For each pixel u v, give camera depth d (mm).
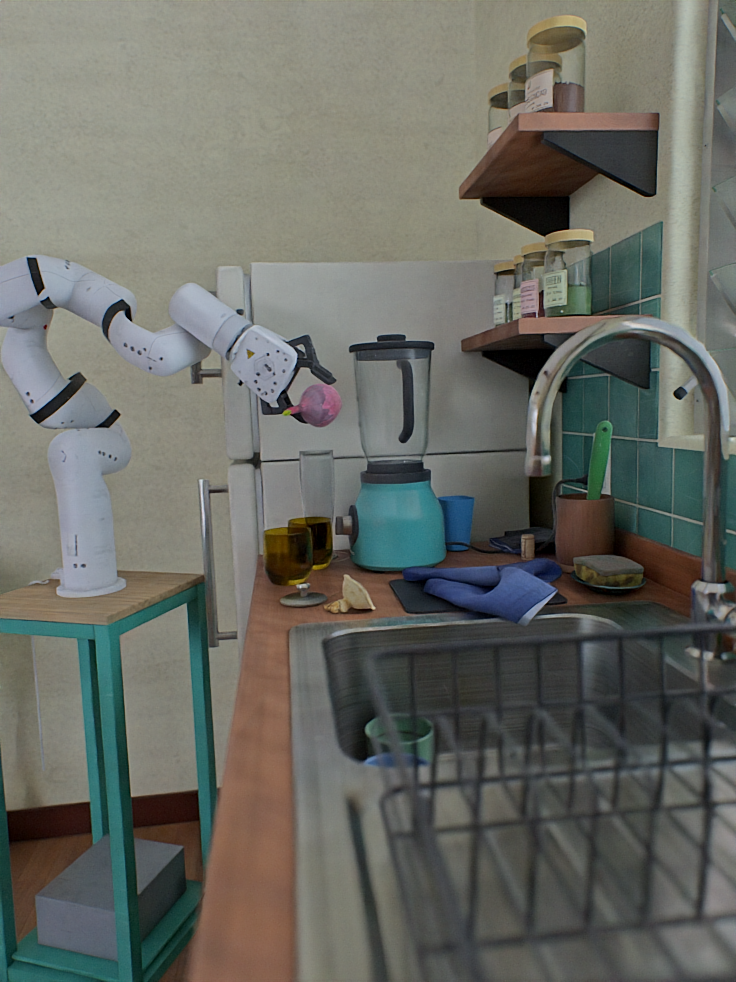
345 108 1955
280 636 909
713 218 1033
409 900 391
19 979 1424
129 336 1240
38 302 1278
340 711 907
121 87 1882
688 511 1023
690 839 439
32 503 1976
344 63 1941
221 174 1936
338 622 945
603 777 559
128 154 1902
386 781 417
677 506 1051
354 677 921
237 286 1360
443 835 491
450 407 1438
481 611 959
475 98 1987
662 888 435
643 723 833
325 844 475
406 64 1961
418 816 297
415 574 1128
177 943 1471
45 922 1452
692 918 378
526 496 1480
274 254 1976
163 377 1978
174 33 1882
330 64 1937
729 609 737
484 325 1427
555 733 414
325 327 1389
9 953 1436
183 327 1256
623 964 379
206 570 1452
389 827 456
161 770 2109
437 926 409
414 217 2011
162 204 1926
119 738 1287
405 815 516
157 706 2085
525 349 1413
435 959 285
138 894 1441
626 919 410
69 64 1861
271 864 461
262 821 508
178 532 2033
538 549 1310
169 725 2096
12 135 1864
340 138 1962
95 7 1854
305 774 561
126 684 2066
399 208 2003
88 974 1386
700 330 1062
